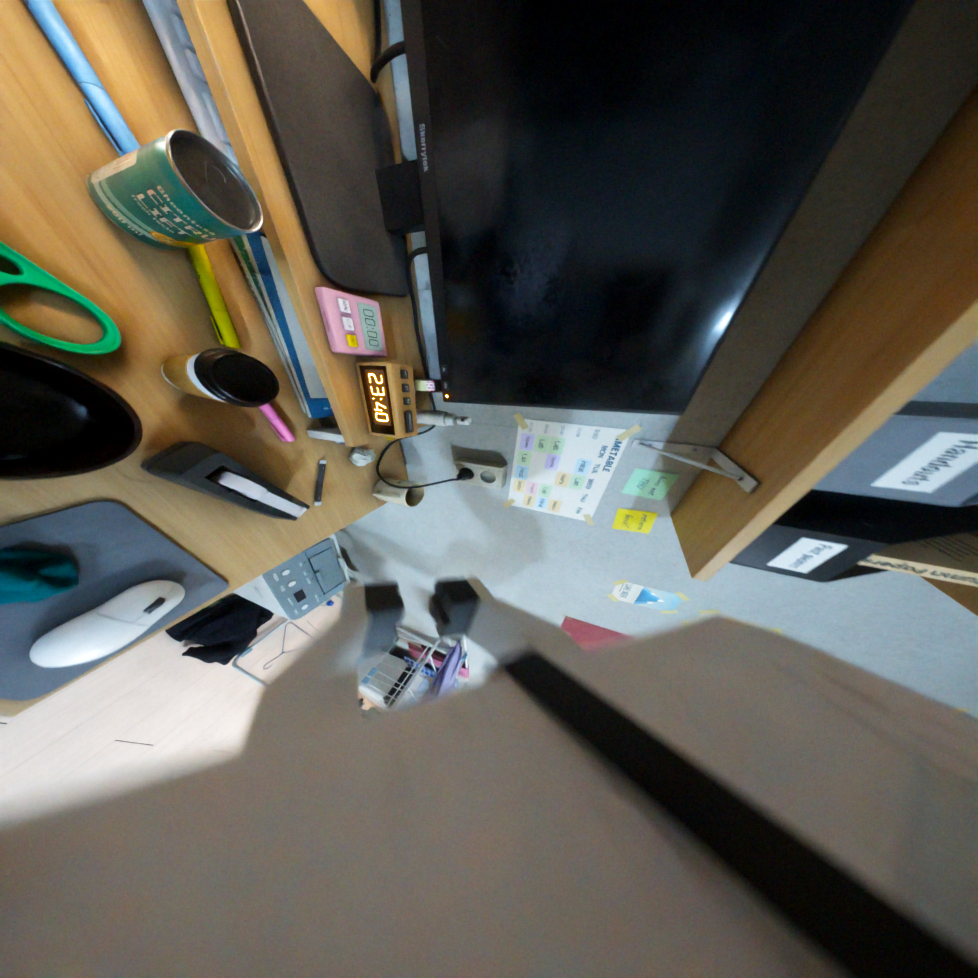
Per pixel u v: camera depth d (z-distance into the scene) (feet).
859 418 0.653
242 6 0.599
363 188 0.943
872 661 1.798
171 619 1.121
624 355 0.938
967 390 0.942
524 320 0.956
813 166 0.597
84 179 0.682
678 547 1.801
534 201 0.756
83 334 0.747
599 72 0.597
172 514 1.031
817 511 0.973
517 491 2.013
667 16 0.535
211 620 3.253
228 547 1.241
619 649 0.191
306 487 1.501
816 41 0.510
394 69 0.967
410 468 2.310
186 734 3.522
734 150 0.612
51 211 0.658
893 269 0.693
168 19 0.698
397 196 0.984
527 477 1.896
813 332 0.917
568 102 0.634
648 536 1.835
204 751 3.818
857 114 0.721
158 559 1.025
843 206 0.812
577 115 0.642
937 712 0.174
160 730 3.235
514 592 2.974
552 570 2.470
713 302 0.786
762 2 0.502
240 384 0.835
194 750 3.684
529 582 2.737
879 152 0.742
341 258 0.949
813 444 0.755
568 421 1.540
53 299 0.694
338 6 0.769
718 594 1.926
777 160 0.605
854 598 1.570
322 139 0.798
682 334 0.854
